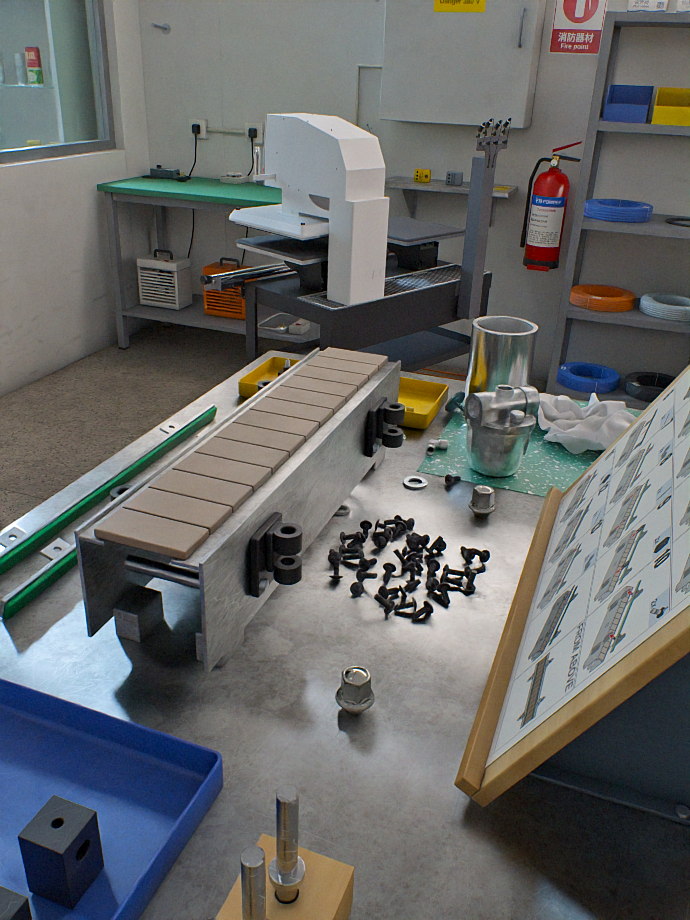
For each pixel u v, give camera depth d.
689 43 3.012
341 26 3.429
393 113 3.307
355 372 0.959
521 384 1.170
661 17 2.698
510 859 0.522
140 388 3.494
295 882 0.437
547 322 3.626
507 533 0.888
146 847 0.518
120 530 0.623
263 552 0.680
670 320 3.123
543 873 0.514
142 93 3.856
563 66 3.191
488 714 0.603
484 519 0.913
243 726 0.618
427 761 0.593
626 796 0.566
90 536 0.629
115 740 0.590
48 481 2.712
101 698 0.640
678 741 0.541
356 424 0.887
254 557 0.672
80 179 3.557
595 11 3.076
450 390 1.272
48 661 0.676
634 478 0.718
